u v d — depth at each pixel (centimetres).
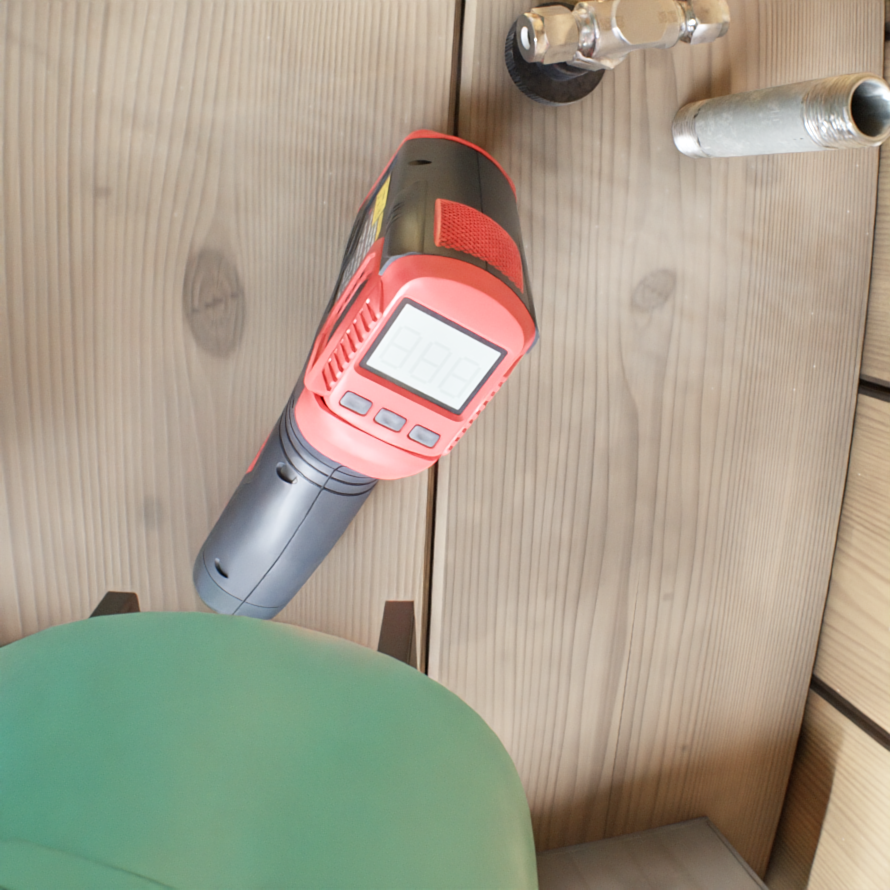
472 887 6.5
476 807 7.6
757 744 37.7
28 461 27.5
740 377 34.4
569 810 35.3
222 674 7.8
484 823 7.4
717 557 35.4
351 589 31.2
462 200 23.0
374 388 20.8
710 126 29.1
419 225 21.1
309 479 24.1
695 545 35.0
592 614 34.1
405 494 31.3
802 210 34.2
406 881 6.1
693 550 35.0
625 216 32.1
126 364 28.0
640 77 31.6
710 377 34.0
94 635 8.4
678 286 33.1
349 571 31.1
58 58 26.1
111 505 28.5
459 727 8.5
